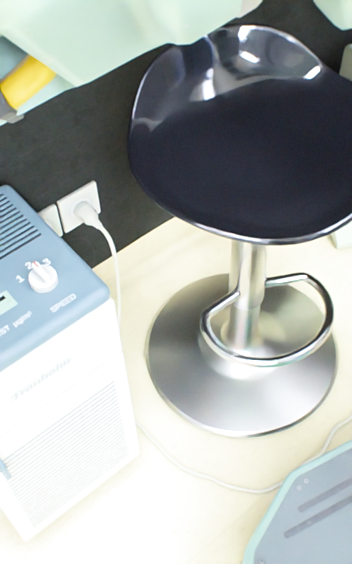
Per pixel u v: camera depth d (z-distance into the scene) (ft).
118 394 3.687
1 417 3.077
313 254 5.409
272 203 3.217
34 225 3.225
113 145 4.310
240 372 4.671
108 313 3.116
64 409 3.405
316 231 3.100
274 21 4.405
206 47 3.536
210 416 4.575
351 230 5.414
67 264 3.084
